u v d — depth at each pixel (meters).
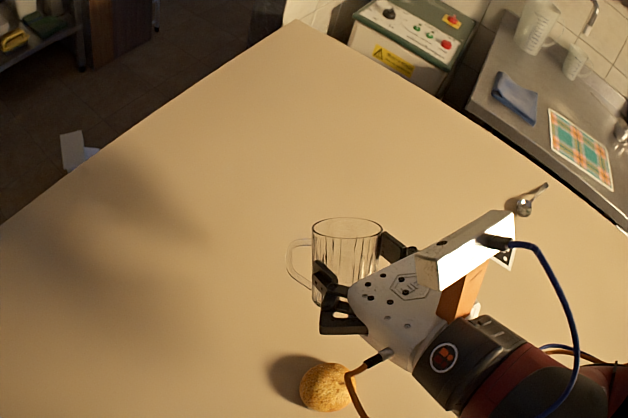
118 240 0.576
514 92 1.053
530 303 0.580
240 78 0.878
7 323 0.440
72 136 1.656
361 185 0.728
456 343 0.240
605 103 1.204
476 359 0.220
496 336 0.245
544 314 0.562
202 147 0.731
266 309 0.542
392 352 0.301
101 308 0.496
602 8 1.111
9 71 2.035
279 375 0.473
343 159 0.765
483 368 0.213
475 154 0.836
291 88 0.883
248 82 0.873
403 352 0.290
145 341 0.477
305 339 0.516
